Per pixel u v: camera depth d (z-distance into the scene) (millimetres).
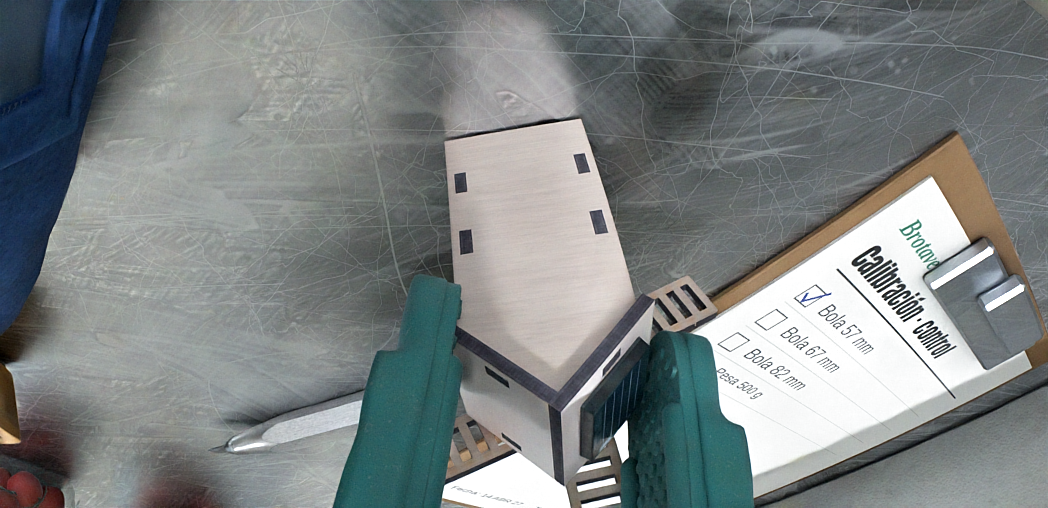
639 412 137
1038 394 258
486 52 145
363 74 153
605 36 139
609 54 143
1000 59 121
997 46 118
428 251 206
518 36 141
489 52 145
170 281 224
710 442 109
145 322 245
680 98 151
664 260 203
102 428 329
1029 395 263
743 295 210
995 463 270
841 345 230
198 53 148
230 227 200
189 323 245
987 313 183
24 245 120
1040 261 181
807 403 271
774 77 141
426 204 189
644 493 125
